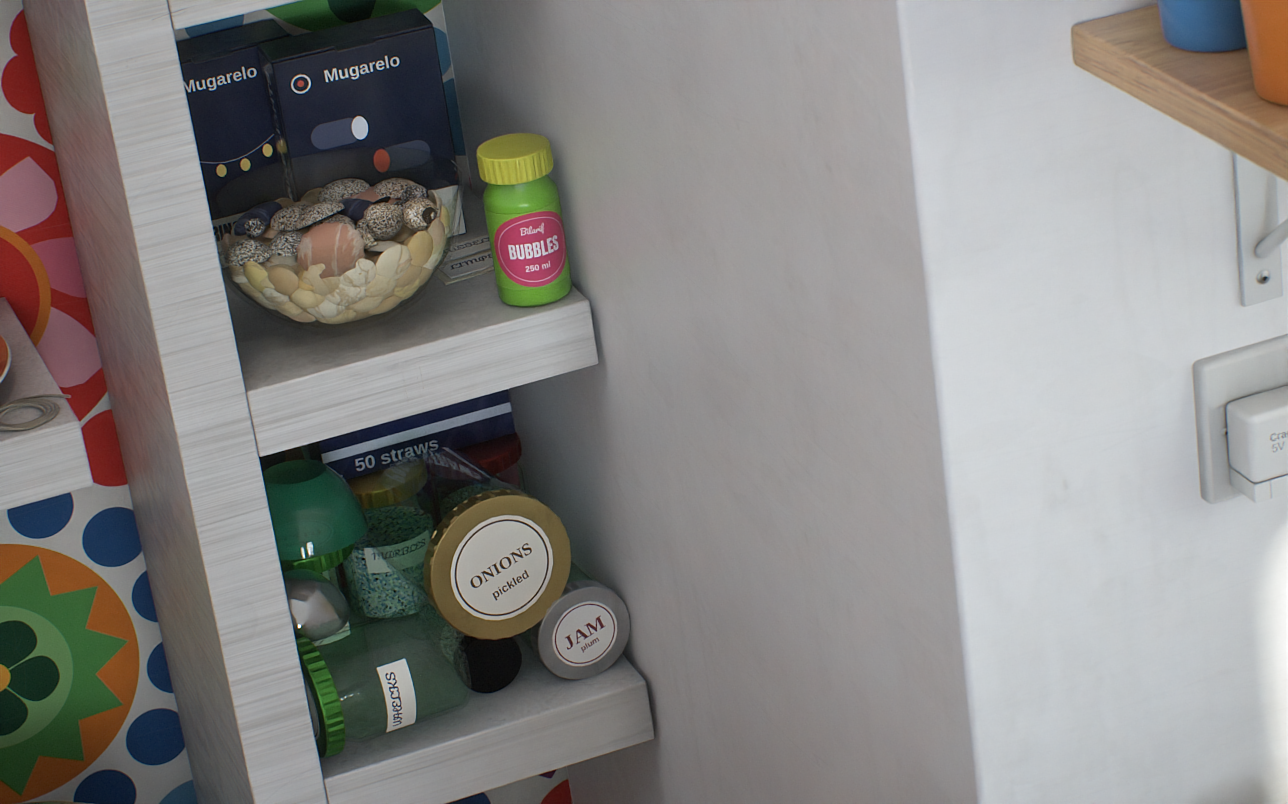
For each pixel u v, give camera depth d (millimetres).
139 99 2104
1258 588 1841
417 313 2290
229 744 2357
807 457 1943
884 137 1693
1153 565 1808
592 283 2275
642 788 2518
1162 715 1848
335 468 2501
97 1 2071
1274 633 1856
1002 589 1777
